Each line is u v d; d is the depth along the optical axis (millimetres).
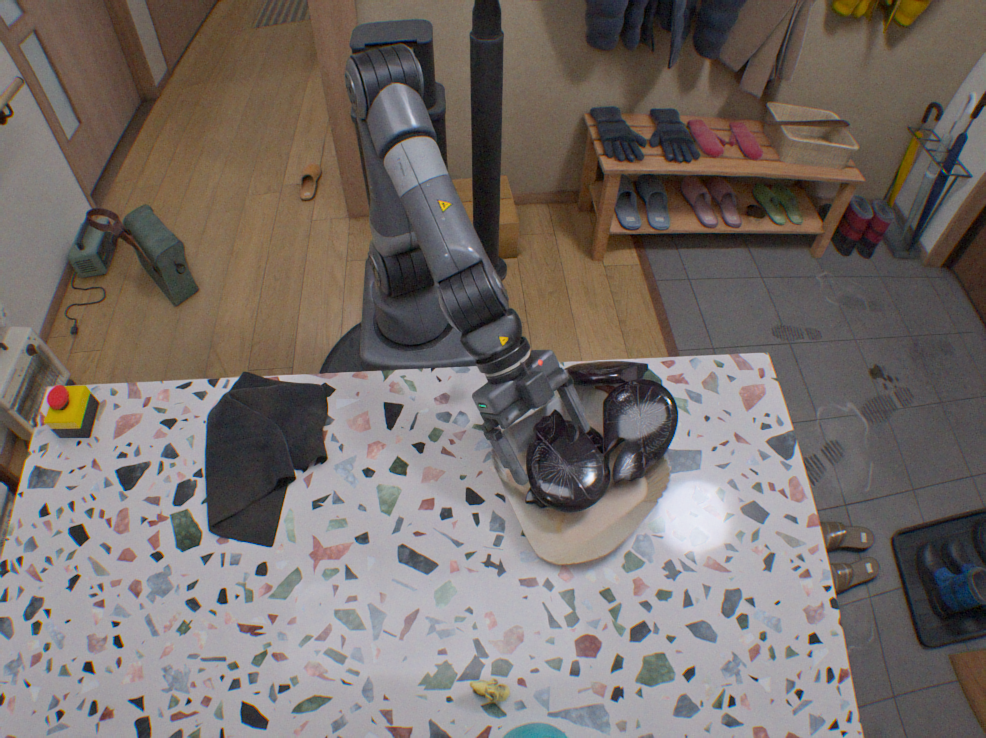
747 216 2078
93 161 2458
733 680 672
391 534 796
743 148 1851
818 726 624
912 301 2069
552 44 1761
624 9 1524
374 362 1192
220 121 2728
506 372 747
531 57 1799
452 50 1763
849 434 1751
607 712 662
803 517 792
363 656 705
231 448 840
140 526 793
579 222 2265
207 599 739
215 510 796
